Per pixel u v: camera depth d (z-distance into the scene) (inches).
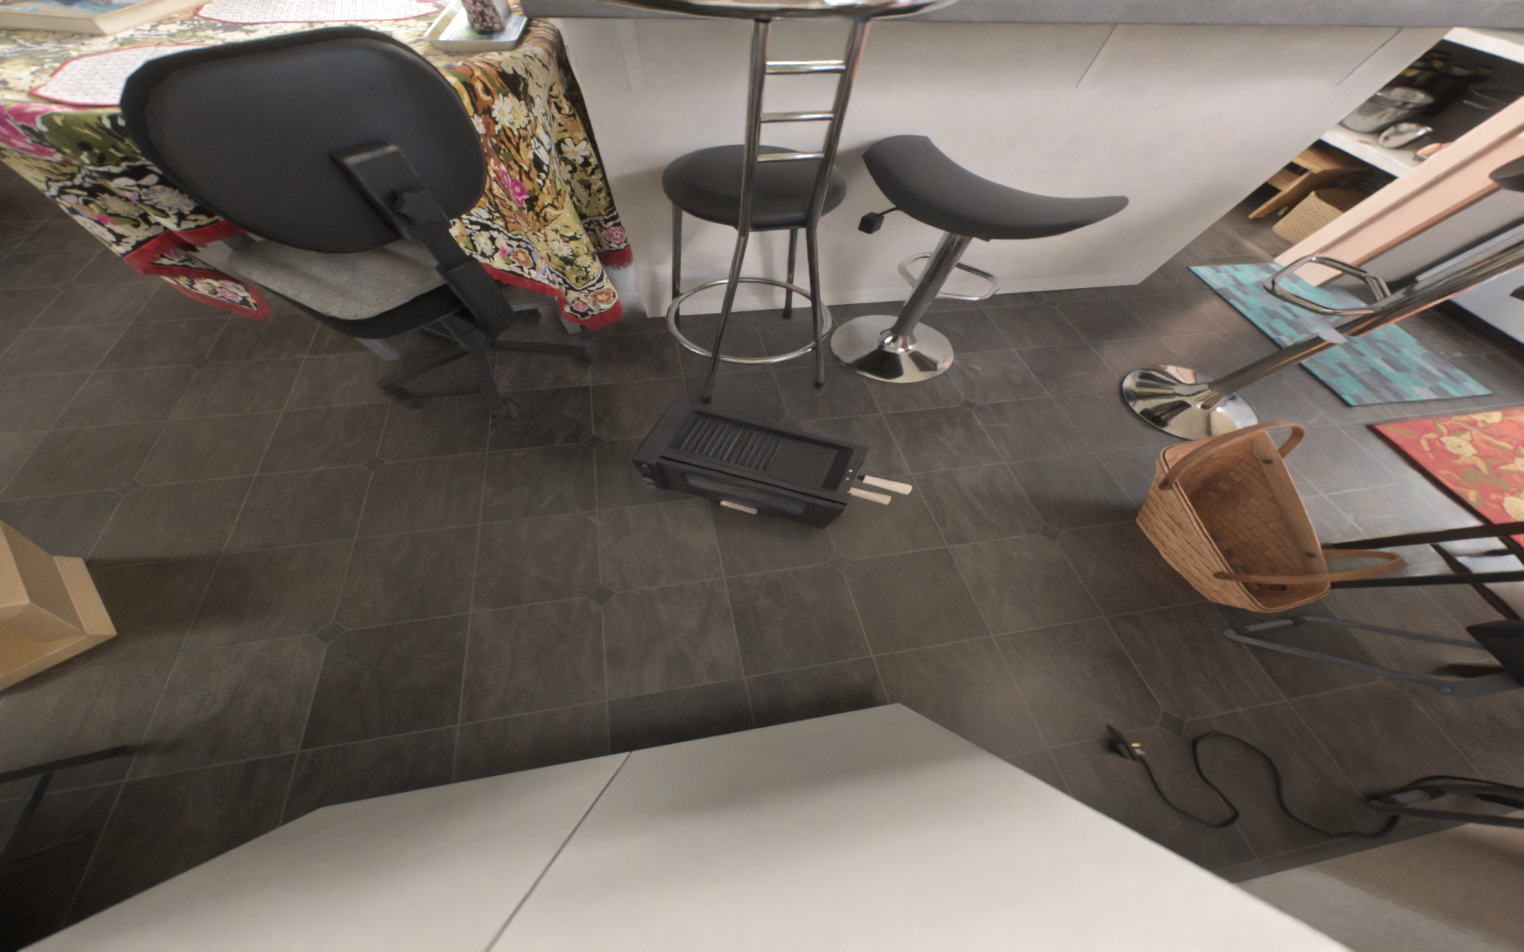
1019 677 35.70
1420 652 38.11
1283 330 60.93
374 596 37.04
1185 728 34.21
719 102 34.26
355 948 12.98
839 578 39.54
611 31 29.28
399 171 23.18
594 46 29.90
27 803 26.28
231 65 17.92
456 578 38.13
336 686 33.38
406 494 42.25
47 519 39.47
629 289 60.27
